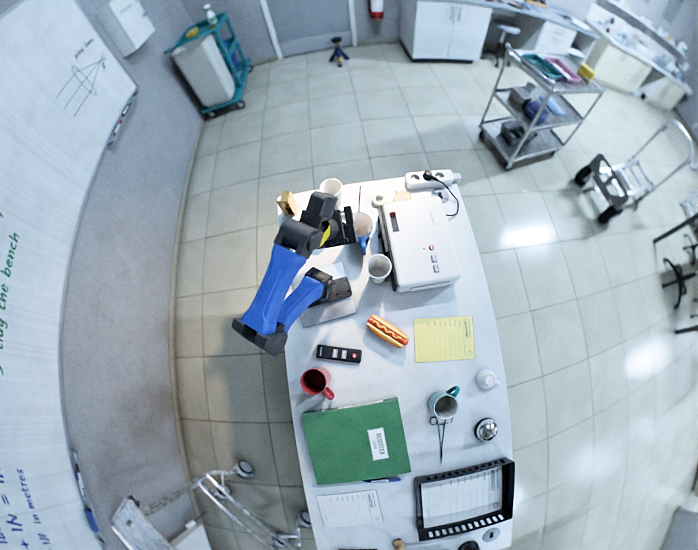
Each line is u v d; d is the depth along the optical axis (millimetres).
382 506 688
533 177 1846
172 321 1684
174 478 1203
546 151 1731
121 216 1273
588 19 1606
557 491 1124
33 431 422
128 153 1305
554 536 976
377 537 645
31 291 603
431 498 674
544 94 1516
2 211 433
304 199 1045
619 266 1556
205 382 1576
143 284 1443
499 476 670
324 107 2217
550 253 1649
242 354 1618
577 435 1240
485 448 720
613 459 1100
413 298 896
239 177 2044
